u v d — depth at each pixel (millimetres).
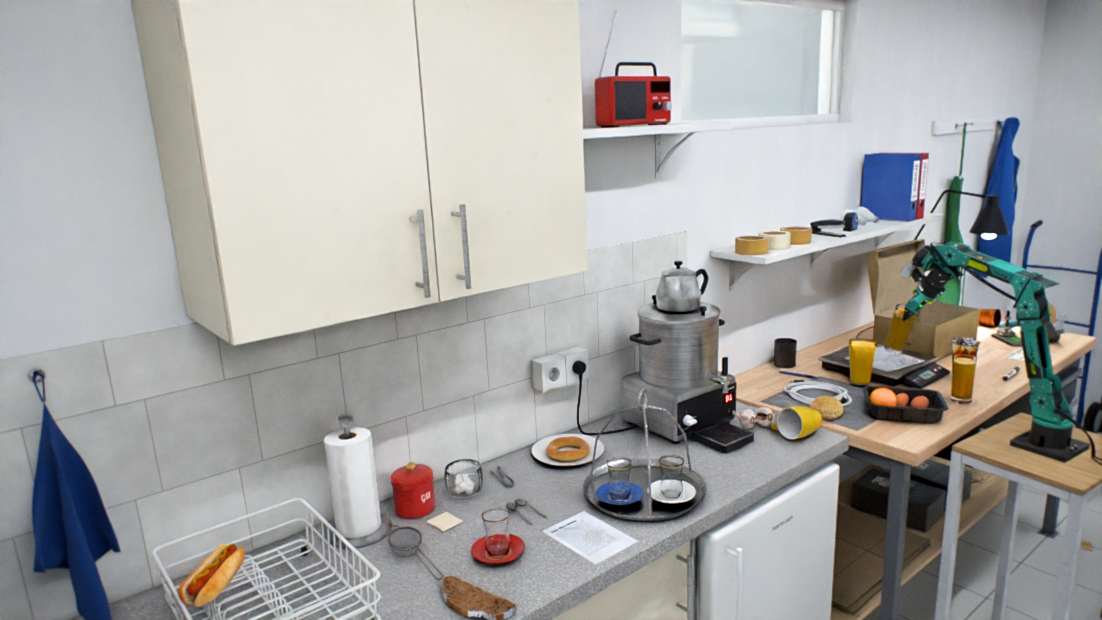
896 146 3175
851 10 2830
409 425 1848
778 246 2443
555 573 1512
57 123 1293
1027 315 1998
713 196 2458
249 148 1208
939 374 2565
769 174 2633
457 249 1494
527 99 1540
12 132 1256
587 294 2159
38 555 1325
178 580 1543
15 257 1288
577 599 1470
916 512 2910
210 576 1313
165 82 1253
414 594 1464
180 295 1467
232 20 1160
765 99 2662
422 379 1850
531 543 1623
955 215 3511
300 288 1301
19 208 1280
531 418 2102
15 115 1255
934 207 3274
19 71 1248
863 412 2315
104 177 1352
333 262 1332
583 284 2142
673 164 2308
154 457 1481
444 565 1556
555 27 1555
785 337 2877
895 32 3013
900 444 2088
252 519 1631
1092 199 3946
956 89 3441
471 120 1464
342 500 1629
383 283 1402
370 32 1304
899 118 3151
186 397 1500
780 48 2667
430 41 1379
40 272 1314
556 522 1703
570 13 1573
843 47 2882
